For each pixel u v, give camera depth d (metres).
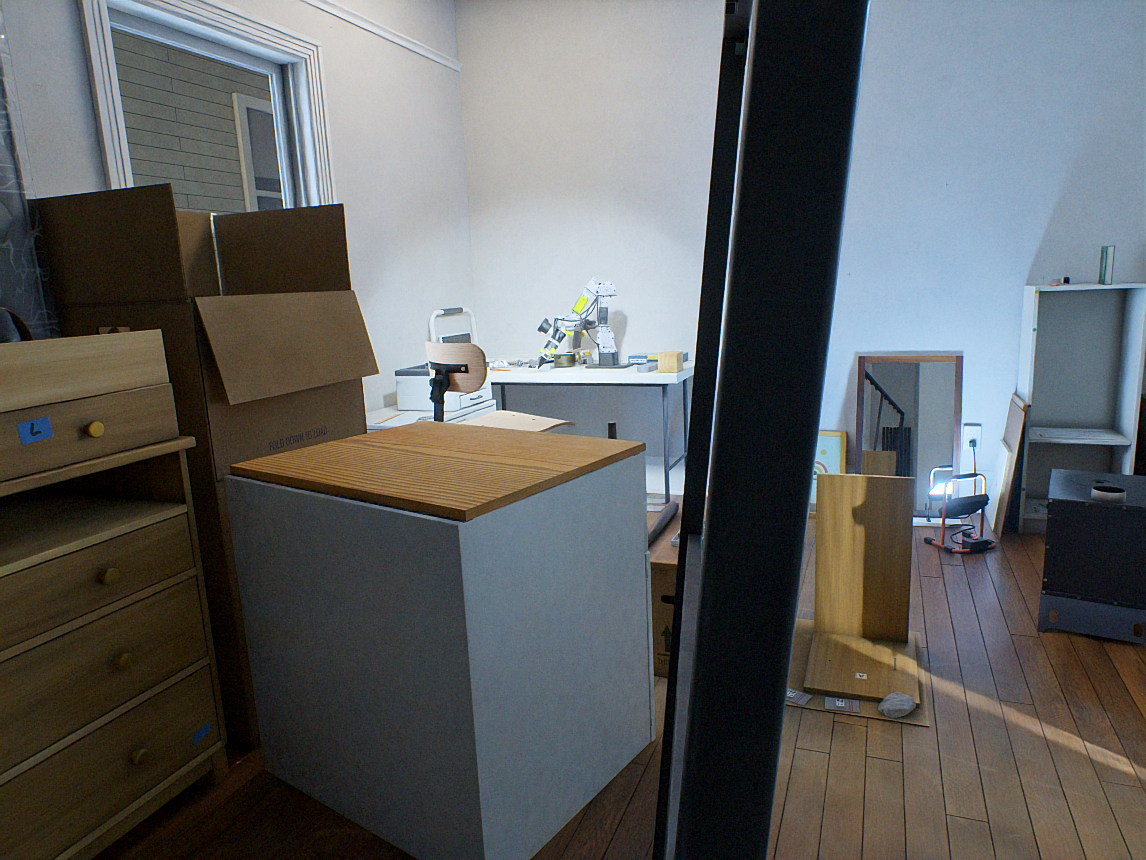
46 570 1.470
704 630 0.178
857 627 2.436
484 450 1.824
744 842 0.186
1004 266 3.455
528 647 1.527
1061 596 2.452
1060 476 2.649
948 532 3.417
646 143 3.920
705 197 3.867
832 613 2.456
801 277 0.159
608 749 1.804
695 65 3.762
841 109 0.151
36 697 1.459
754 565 0.172
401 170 3.740
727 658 0.178
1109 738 1.905
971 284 3.516
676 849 0.197
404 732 1.547
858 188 3.608
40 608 1.461
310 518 1.603
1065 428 3.437
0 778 1.403
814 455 0.167
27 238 1.901
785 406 0.164
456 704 1.433
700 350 1.155
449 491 1.477
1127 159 3.218
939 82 3.407
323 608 1.636
